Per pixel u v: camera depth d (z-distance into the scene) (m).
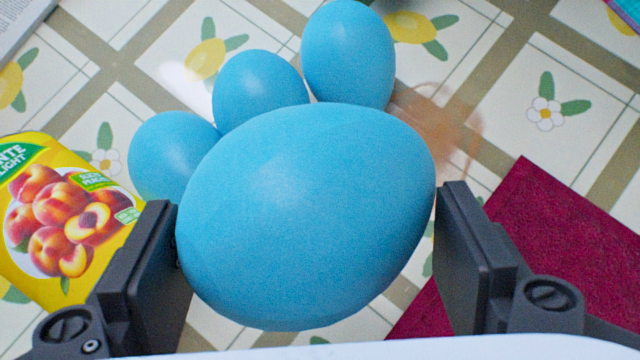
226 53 0.348
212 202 0.111
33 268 0.240
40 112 0.343
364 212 0.111
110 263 0.119
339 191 0.109
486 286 0.101
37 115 0.343
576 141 0.317
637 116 0.320
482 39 0.341
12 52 0.355
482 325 0.106
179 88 0.343
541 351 0.063
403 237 0.120
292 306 0.111
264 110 0.273
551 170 0.313
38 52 0.357
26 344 0.299
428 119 0.326
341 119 0.122
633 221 0.301
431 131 0.323
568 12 0.344
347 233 0.109
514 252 0.114
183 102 0.339
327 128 0.118
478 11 0.348
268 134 0.116
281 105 0.275
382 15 0.350
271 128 0.118
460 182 0.129
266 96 0.272
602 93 0.325
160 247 0.117
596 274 0.289
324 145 0.114
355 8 0.288
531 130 0.321
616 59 0.334
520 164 0.310
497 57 0.339
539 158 0.315
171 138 0.269
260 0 0.362
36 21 0.359
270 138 0.115
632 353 0.063
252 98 0.272
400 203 0.118
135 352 0.103
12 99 0.347
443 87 0.332
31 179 0.252
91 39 0.360
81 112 0.344
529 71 0.332
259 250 0.106
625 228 0.296
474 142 0.320
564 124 0.321
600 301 0.285
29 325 0.304
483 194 0.310
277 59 0.286
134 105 0.341
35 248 0.239
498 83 0.331
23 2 0.363
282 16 0.357
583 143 0.316
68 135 0.337
